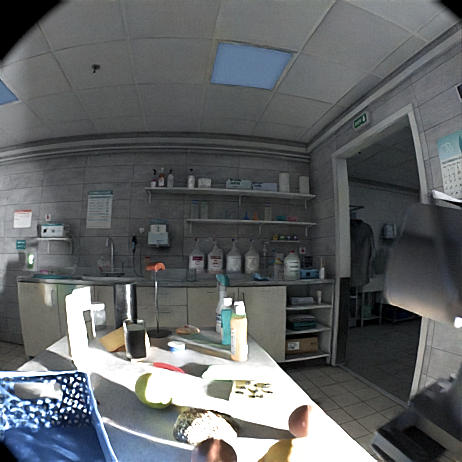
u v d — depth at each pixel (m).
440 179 1.386
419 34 1.128
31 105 1.764
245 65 1.776
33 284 2.022
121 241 2.803
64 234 2.492
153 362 0.738
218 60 1.701
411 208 0.152
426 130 1.442
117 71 1.671
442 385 0.151
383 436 0.131
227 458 0.282
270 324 2.533
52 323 2.058
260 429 0.424
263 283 2.507
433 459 0.101
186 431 0.369
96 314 2.174
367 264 3.017
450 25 0.921
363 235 3.008
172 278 2.646
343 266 2.656
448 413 0.118
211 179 3.045
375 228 4.804
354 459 0.309
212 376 0.648
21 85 1.410
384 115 1.852
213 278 2.810
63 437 0.297
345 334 2.647
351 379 2.247
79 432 0.327
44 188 2.575
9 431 0.246
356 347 3.166
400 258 0.149
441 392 0.143
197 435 0.366
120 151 2.764
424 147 1.488
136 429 0.388
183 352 0.850
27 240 2.511
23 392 0.395
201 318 2.393
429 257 0.135
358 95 2.095
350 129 2.363
